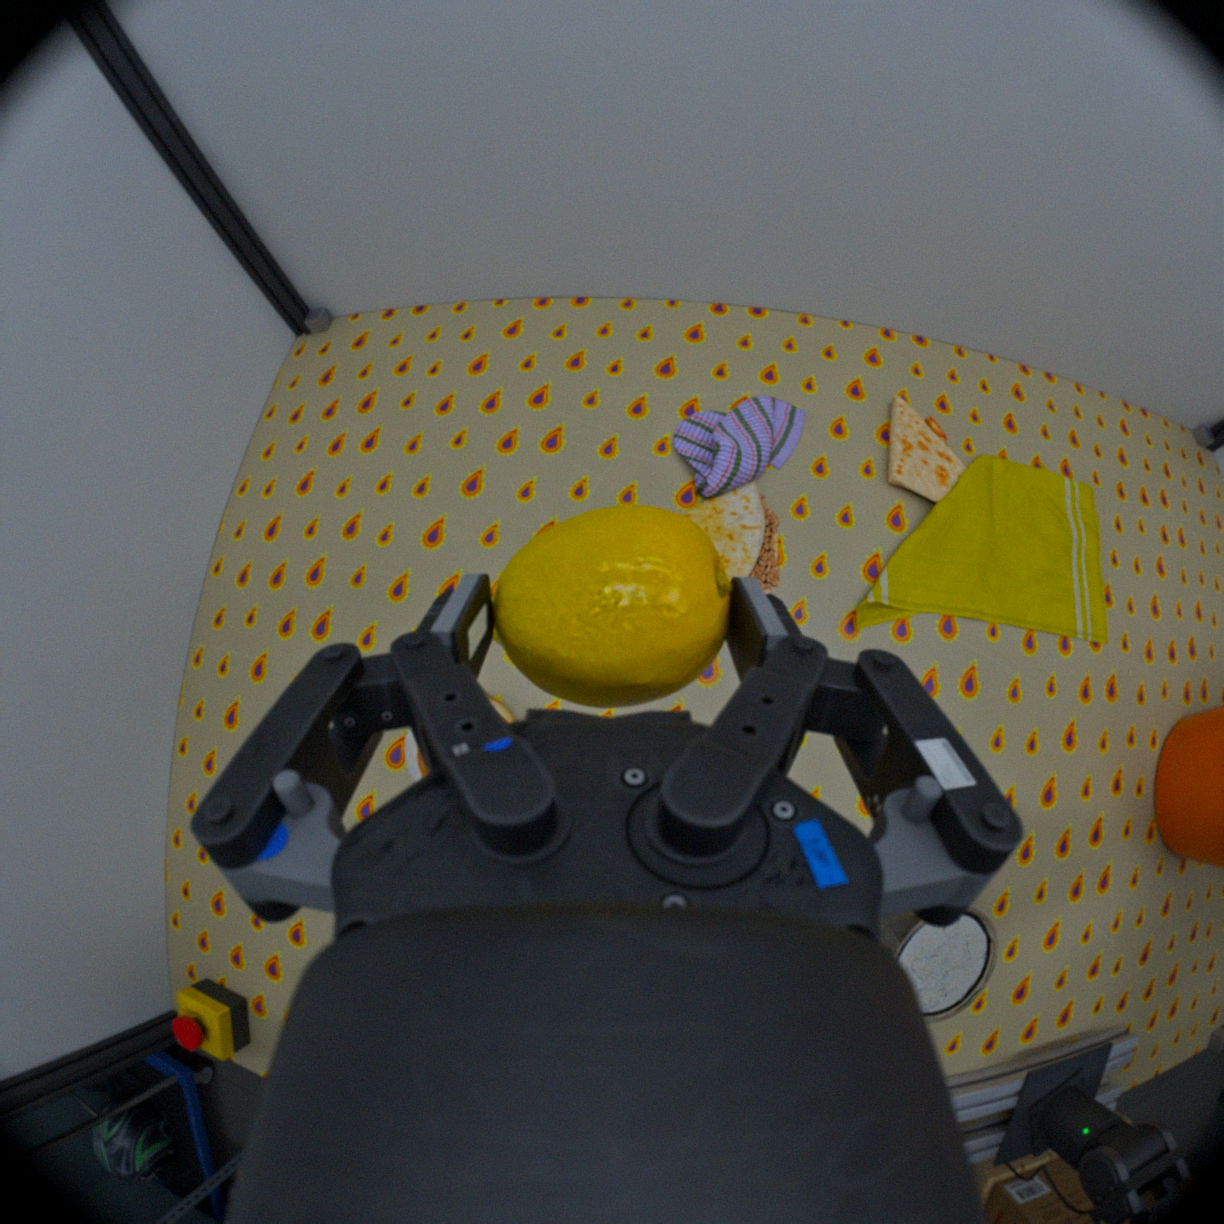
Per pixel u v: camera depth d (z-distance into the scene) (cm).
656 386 54.7
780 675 9.6
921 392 53.4
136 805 40.3
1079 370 51.3
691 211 44.7
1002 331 50.3
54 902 26.6
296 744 8.0
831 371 54.5
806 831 6.9
